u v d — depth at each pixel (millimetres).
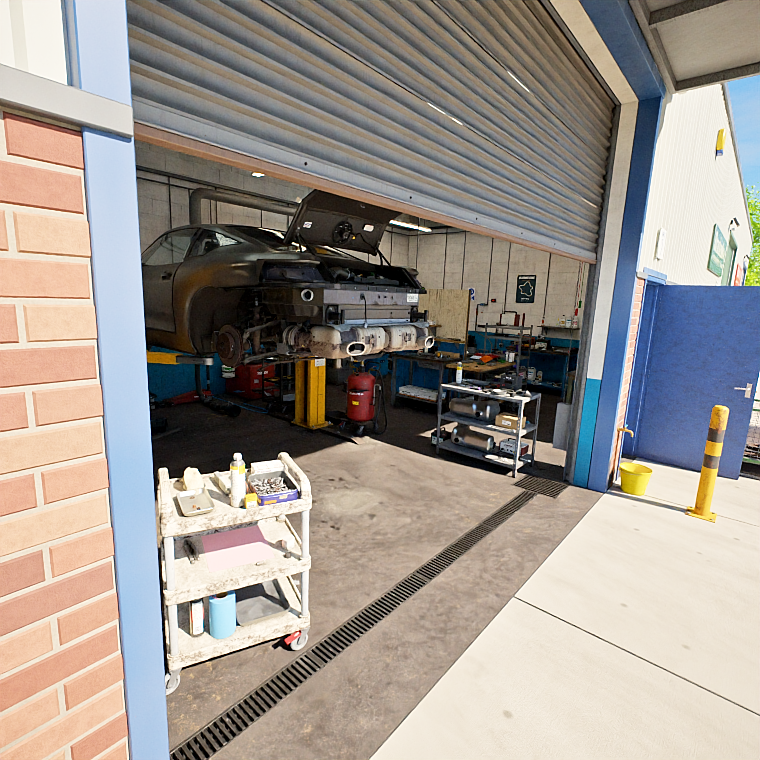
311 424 6042
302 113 1556
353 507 3936
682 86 3908
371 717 1979
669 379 5208
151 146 6604
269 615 2287
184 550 2313
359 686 2134
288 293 3033
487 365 6939
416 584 2911
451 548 3362
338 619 2570
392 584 2902
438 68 2051
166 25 1194
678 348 5116
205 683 2118
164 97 1215
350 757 1804
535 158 2988
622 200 4049
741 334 4737
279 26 1444
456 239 10620
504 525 3723
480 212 2542
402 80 1911
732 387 4838
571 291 9064
